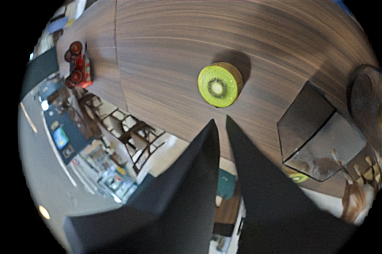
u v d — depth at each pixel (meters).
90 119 3.195
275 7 0.075
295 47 0.093
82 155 4.181
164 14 0.121
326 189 0.183
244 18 0.098
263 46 0.110
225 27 0.112
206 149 0.051
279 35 0.094
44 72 0.362
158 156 2.962
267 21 0.090
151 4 0.113
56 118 2.630
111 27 0.155
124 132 1.945
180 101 0.207
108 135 1.576
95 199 3.774
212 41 0.128
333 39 0.060
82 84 0.253
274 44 0.103
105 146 5.441
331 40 0.063
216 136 0.066
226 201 2.013
